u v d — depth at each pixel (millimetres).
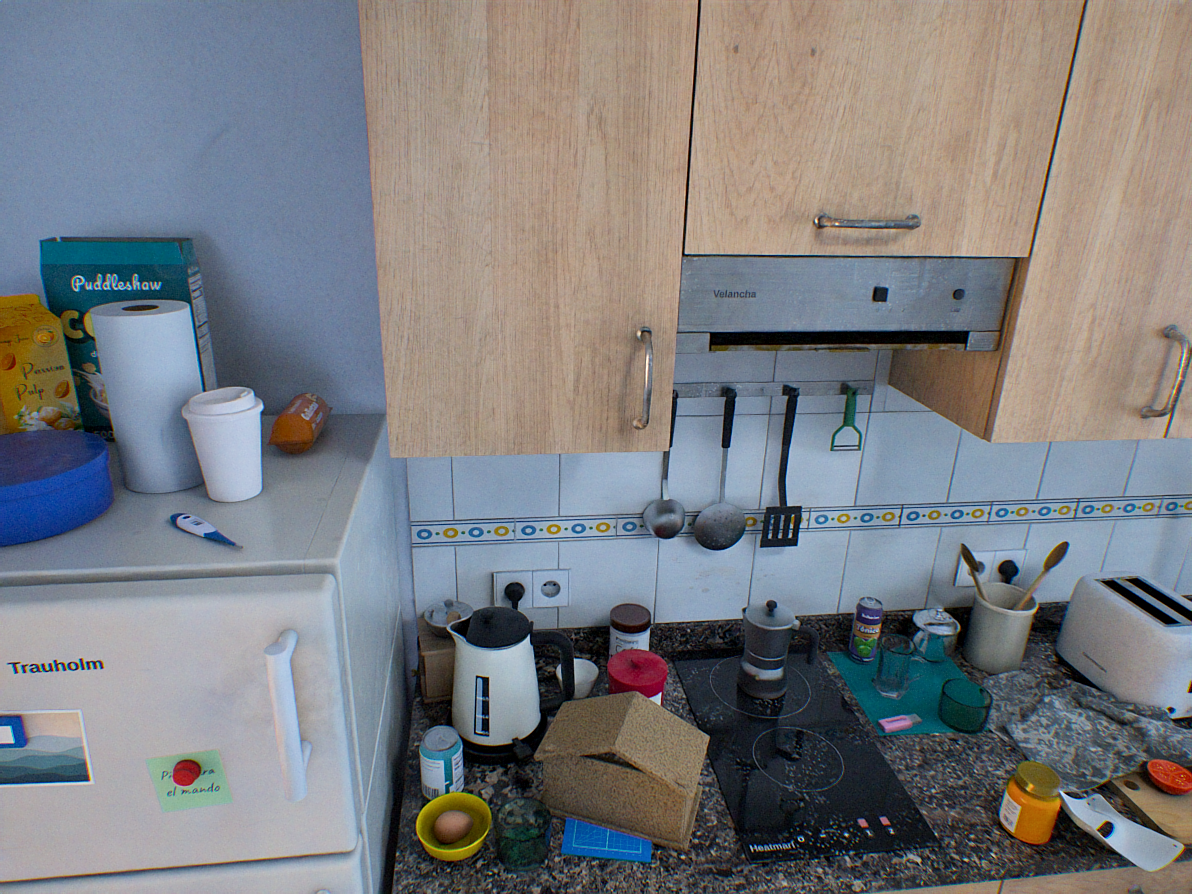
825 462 1562
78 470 916
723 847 1187
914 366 1425
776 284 1108
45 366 1063
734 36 965
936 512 1637
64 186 1223
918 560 1676
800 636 1693
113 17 1153
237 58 1191
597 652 1635
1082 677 1578
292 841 931
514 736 1335
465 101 953
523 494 1504
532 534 1536
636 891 1113
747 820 1228
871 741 1399
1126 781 1314
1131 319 1173
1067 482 1653
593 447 1137
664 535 1513
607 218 1024
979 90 1026
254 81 1205
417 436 1097
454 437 1104
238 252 1290
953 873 1161
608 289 1057
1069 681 1582
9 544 884
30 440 990
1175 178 1103
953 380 1308
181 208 1255
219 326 1327
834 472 1573
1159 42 1033
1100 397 1214
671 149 1003
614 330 1078
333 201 1280
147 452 1006
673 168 1012
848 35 981
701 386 1467
